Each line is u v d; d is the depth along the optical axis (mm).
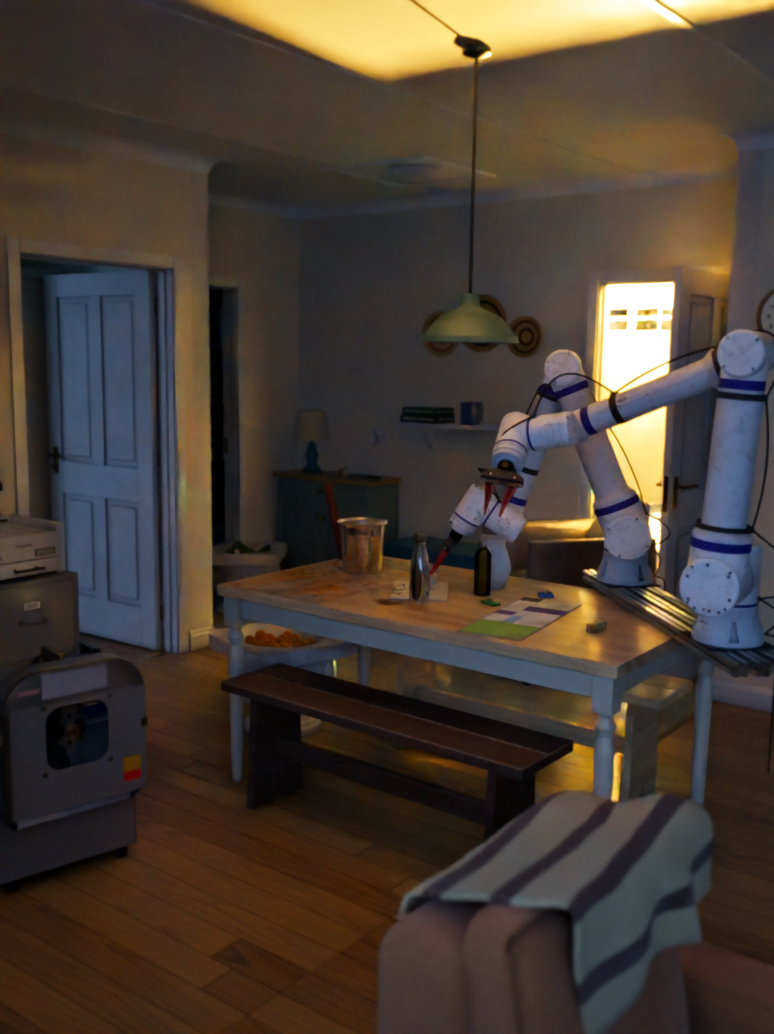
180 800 3805
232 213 6719
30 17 3212
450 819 3681
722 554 2747
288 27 3265
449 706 4291
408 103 4208
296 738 3877
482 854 1617
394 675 5342
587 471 3583
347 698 3572
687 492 5037
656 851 1558
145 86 4009
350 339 7051
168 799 3812
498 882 1487
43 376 6024
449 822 3657
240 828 3587
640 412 3000
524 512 6374
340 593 3745
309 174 5871
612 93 4007
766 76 3727
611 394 3051
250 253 6878
